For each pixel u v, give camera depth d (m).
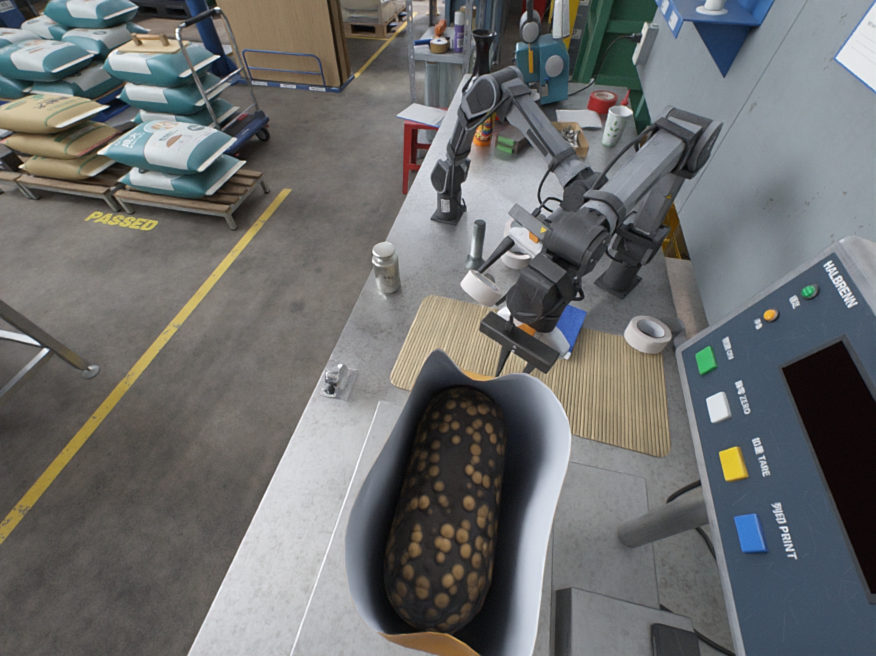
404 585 0.271
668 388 0.752
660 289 0.920
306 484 0.637
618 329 0.843
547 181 1.215
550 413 0.331
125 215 2.494
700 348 0.338
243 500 1.412
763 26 0.746
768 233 0.627
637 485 0.596
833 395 0.224
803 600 0.207
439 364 0.367
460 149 0.890
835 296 0.242
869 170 0.468
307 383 1.720
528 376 0.326
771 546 0.231
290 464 0.658
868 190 0.465
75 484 1.446
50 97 2.287
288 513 0.610
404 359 0.790
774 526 0.233
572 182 0.697
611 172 1.249
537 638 0.445
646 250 0.798
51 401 1.661
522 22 1.423
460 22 2.282
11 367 1.768
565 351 0.589
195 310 1.987
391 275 0.866
